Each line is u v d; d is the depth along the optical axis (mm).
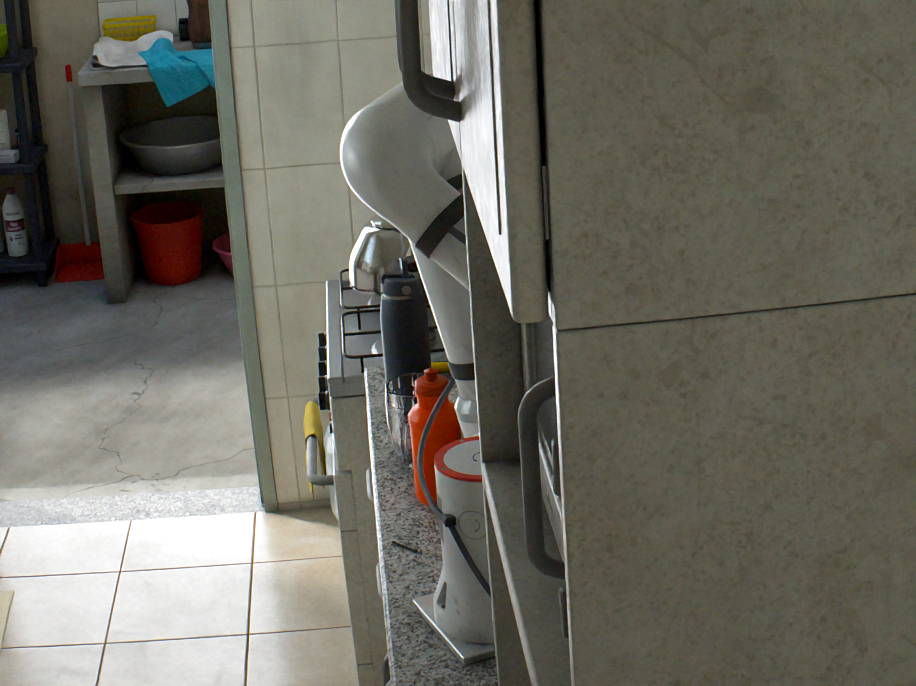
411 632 1794
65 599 3415
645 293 744
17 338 5052
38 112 5684
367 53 3682
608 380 750
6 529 3739
